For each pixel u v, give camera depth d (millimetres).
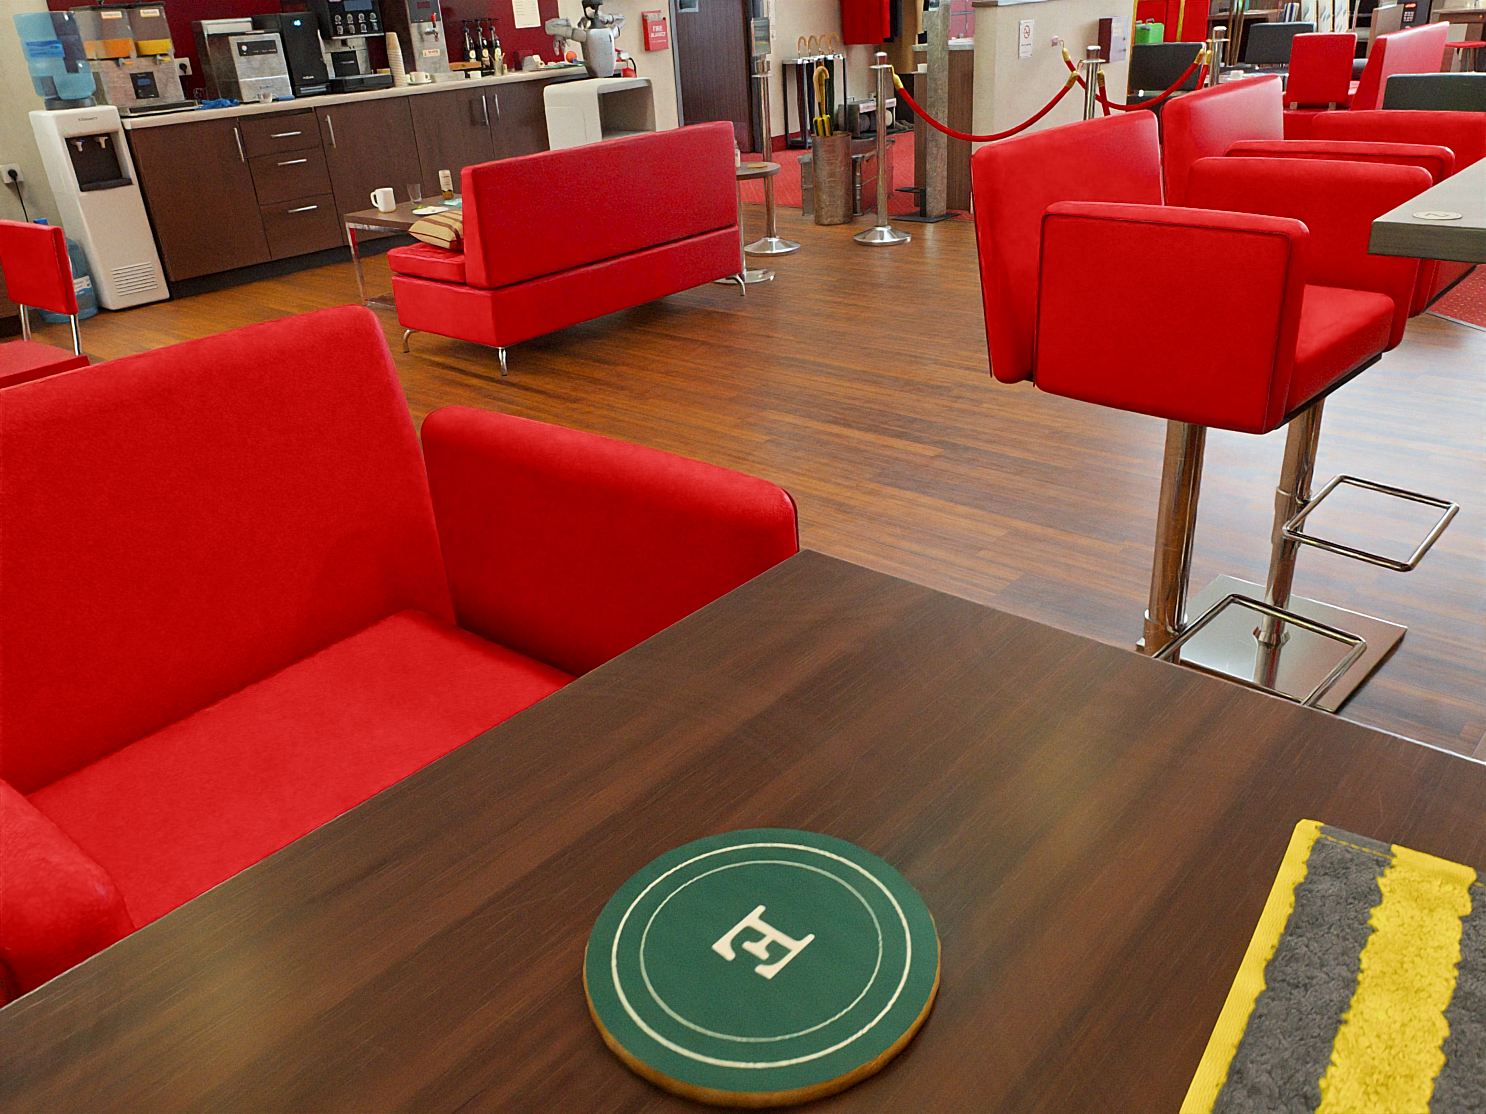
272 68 6280
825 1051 276
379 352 910
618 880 341
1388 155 1745
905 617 471
